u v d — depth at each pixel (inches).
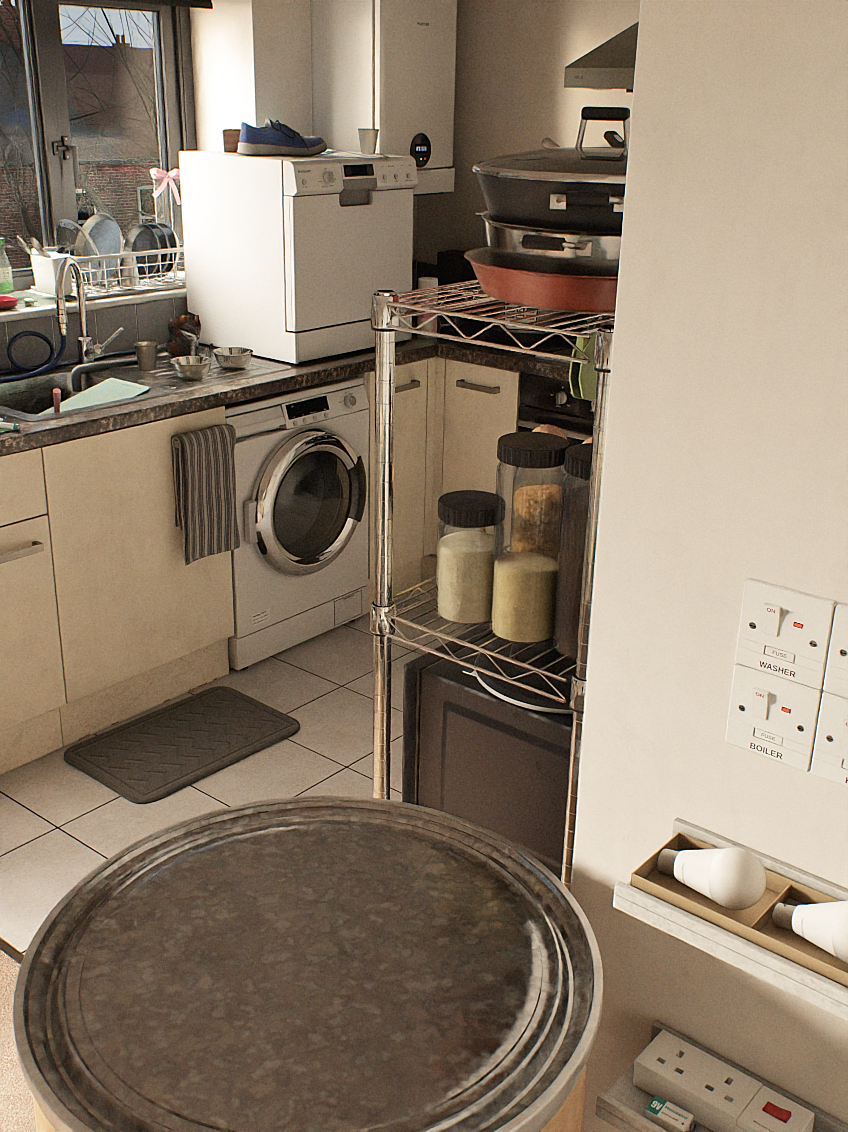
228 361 144.04
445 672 65.20
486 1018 45.50
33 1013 45.69
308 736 135.82
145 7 157.62
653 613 49.48
